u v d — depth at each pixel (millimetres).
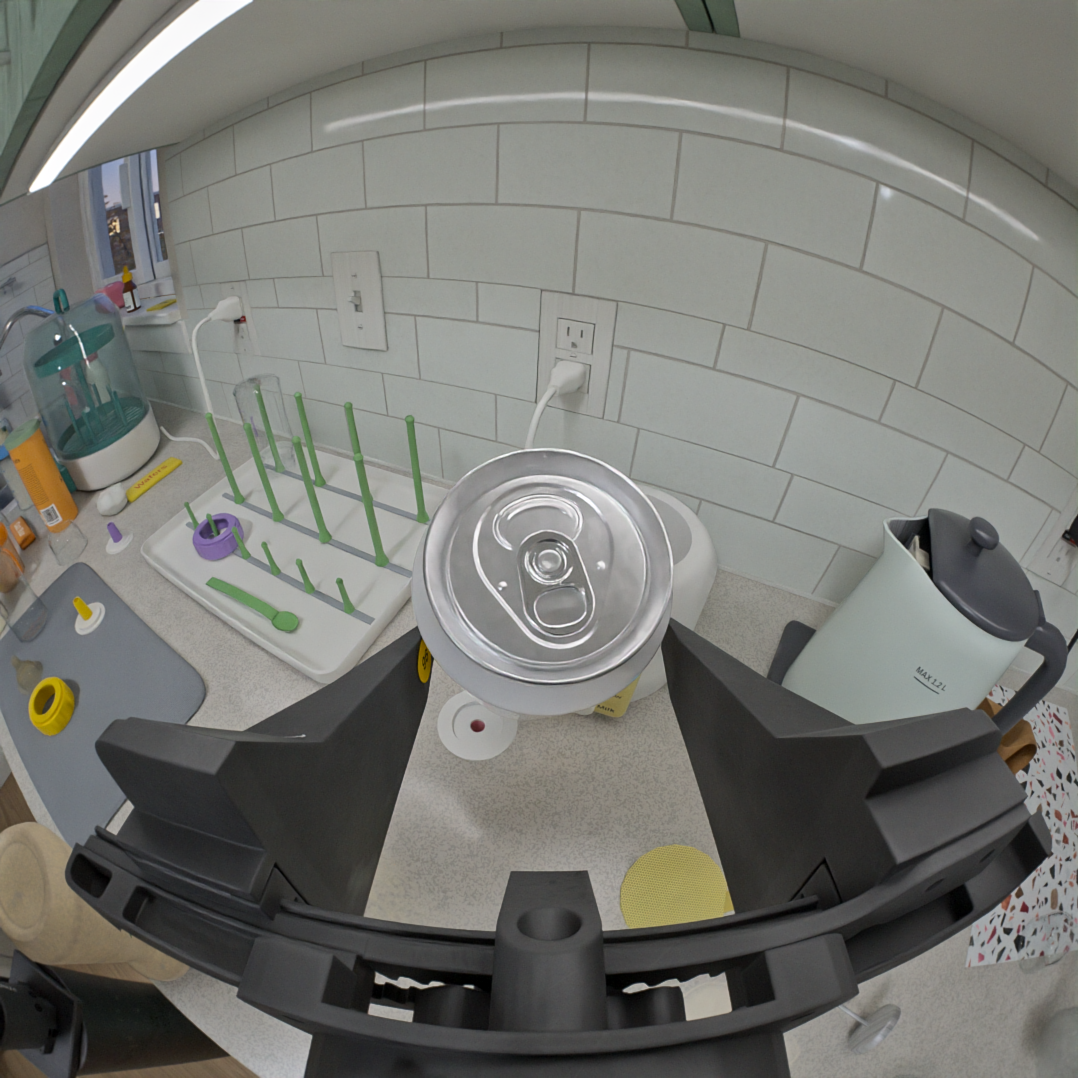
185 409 757
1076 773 235
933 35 63
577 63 237
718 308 330
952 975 145
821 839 51
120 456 550
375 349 490
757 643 411
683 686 105
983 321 224
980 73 67
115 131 209
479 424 504
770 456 387
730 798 81
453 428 523
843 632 271
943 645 193
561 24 211
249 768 52
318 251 438
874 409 317
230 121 345
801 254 274
